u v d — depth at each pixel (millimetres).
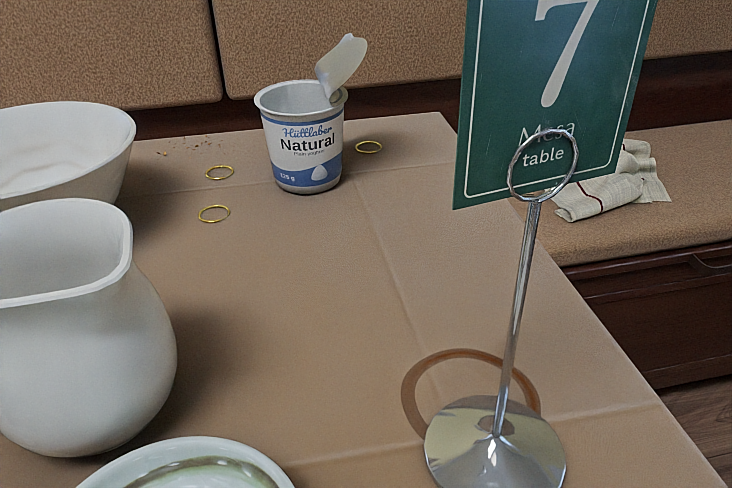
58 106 424
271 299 342
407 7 1013
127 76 975
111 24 927
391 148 500
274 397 283
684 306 1030
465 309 332
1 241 242
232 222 410
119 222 238
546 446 251
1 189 412
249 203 431
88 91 975
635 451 255
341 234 395
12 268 250
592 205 932
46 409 220
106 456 258
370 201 430
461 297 340
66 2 897
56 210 250
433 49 1065
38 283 266
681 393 1234
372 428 267
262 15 969
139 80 983
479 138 162
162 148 508
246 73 1015
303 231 399
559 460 247
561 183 181
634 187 947
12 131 418
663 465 249
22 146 422
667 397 1226
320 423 270
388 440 262
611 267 917
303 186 431
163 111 1064
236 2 949
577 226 921
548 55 155
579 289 947
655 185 1015
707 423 1171
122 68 967
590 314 326
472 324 322
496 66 151
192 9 940
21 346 210
